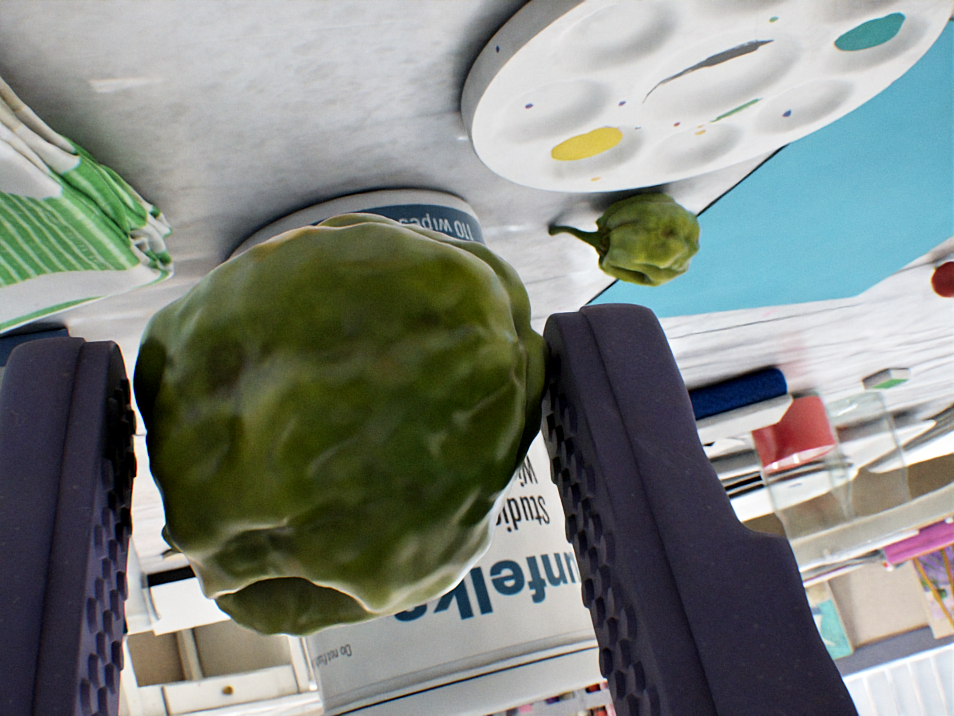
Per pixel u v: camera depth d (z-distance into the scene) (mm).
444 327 114
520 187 506
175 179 422
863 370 1057
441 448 114
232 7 337
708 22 390
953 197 664
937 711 3646
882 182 611
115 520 118
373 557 114
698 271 669
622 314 132
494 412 117
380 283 114
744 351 875
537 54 383
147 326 125
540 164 464
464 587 427
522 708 4520
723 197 573
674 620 102
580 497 125
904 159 587
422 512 113
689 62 425
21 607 99
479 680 416
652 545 108
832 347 938
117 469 120
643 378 124
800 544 3185
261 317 114
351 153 439
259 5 340
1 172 348
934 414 1432
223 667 4507
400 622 426
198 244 475
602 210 552
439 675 420
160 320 123
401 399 111
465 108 416
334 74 386
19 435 115
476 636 423
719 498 112
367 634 430
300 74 381
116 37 333
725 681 96
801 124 489
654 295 688
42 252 400
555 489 473
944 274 775
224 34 349
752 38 419
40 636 98
